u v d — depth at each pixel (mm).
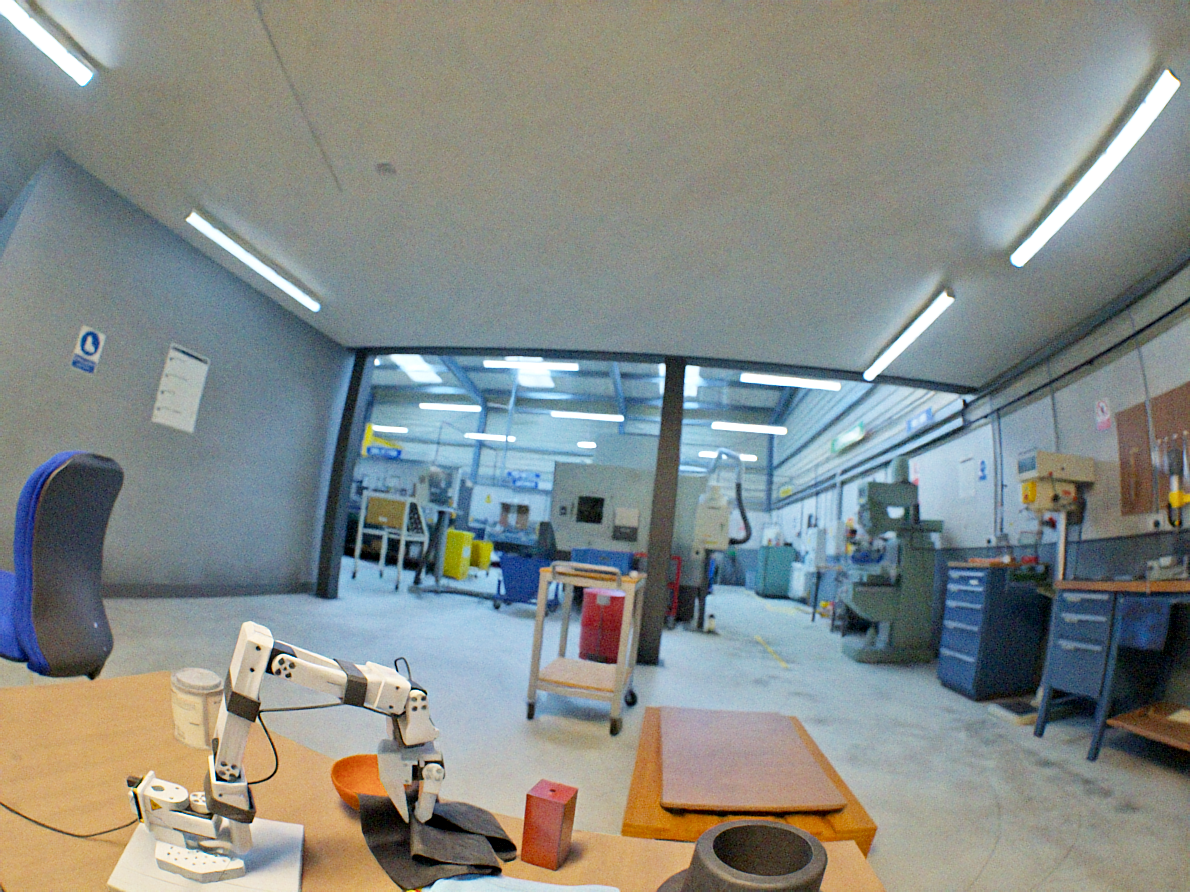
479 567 8758
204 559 3139
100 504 831
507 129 1853
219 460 3307
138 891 155
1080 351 2264
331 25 1204
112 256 2028
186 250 2666
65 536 666
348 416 4719
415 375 15372
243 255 2738
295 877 283
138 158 1677
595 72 1506
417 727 409
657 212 2362
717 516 5812
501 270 3136
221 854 256
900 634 3965
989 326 2693
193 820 249
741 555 13909
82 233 1734
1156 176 883
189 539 2989
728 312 3351
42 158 1307
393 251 2944
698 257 2727
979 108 1172
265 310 3647
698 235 2510
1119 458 1826
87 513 766
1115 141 855
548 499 12040
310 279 3351
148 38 942
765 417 14623
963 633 2739
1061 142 1097
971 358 3228
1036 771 1254
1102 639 1332
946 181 1626
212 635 2346
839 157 1712
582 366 13403
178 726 448
